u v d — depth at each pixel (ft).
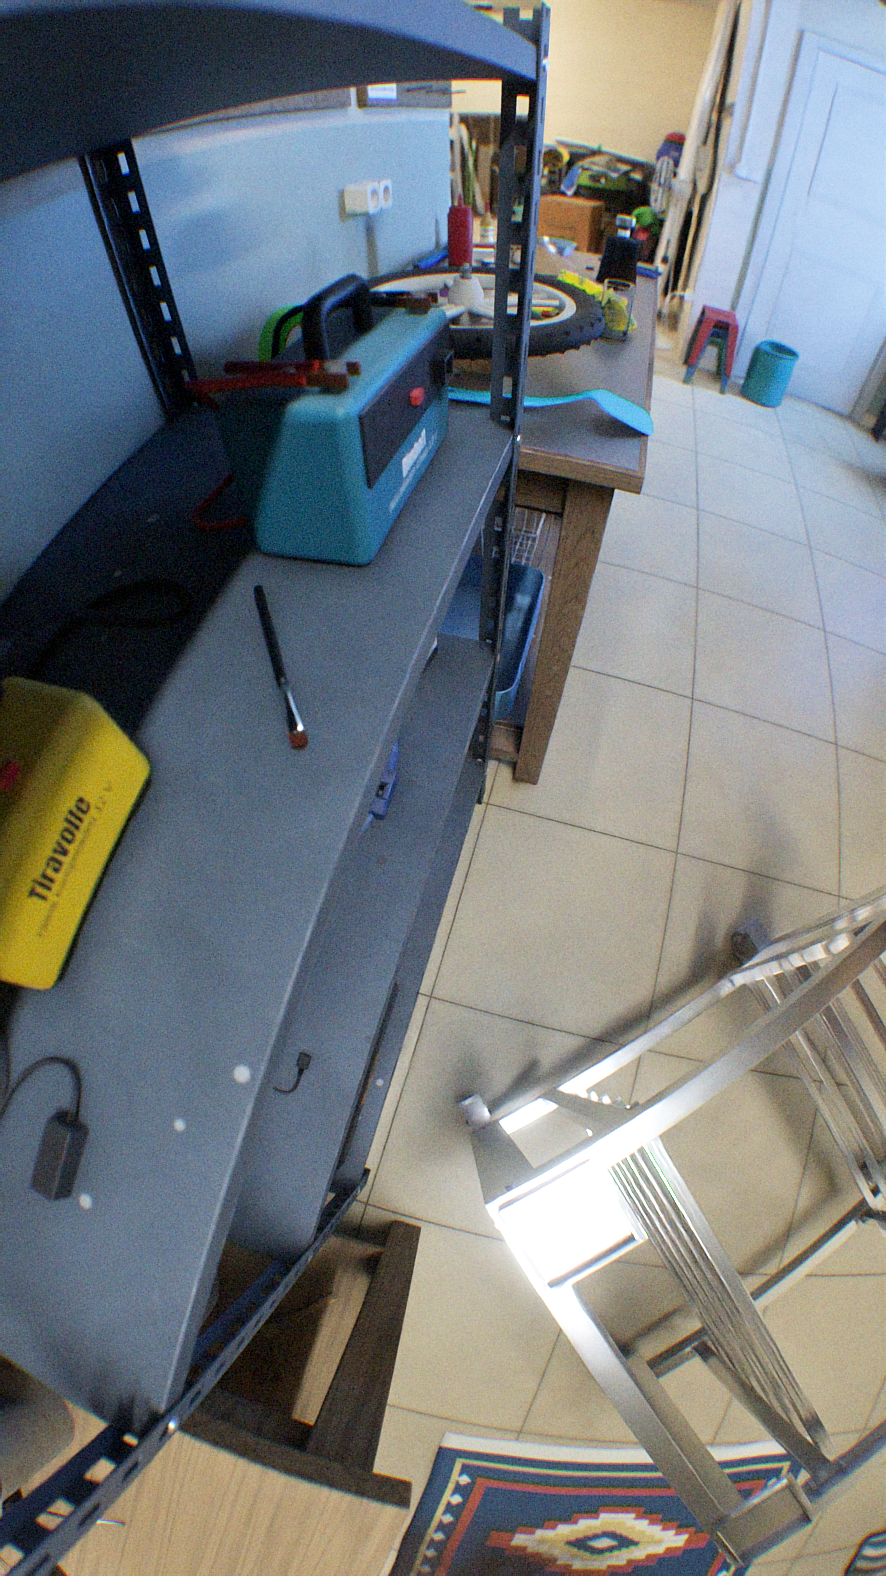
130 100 0.341
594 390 2.022
